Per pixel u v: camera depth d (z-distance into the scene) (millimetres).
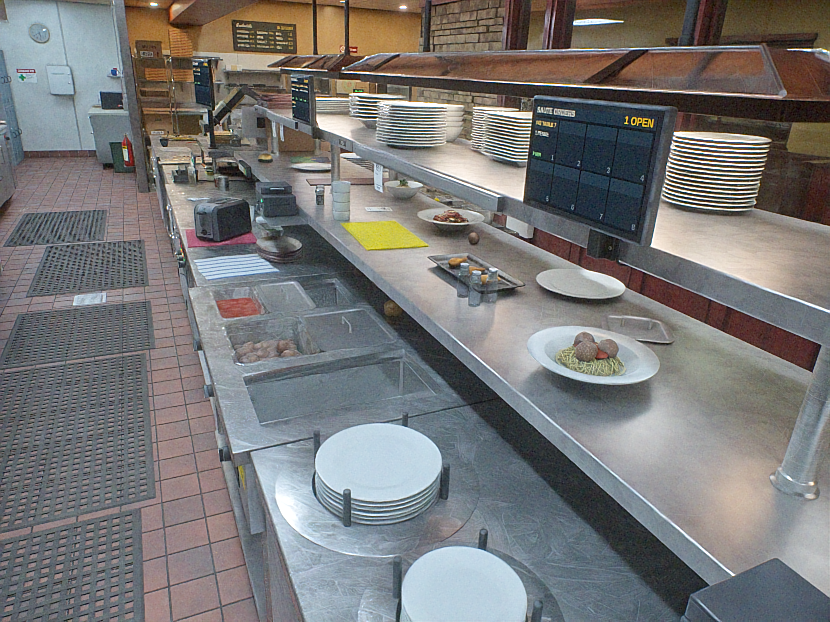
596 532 1164
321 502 1223
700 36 3108
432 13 5705
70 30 10330
